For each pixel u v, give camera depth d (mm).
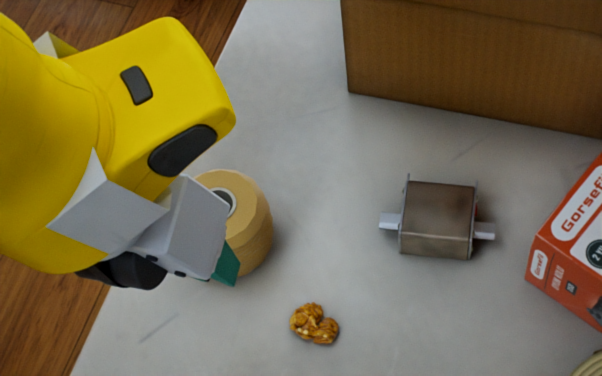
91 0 2114
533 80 778
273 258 791
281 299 774
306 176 823
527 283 764
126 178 474
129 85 487
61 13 2105
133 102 486
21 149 427
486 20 736
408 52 790
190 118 475
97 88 487
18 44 427
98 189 456
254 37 893
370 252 787
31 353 1749
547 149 817
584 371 678
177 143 479
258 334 762
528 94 794
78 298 1792
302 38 888
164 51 495
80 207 460
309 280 780
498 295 761
